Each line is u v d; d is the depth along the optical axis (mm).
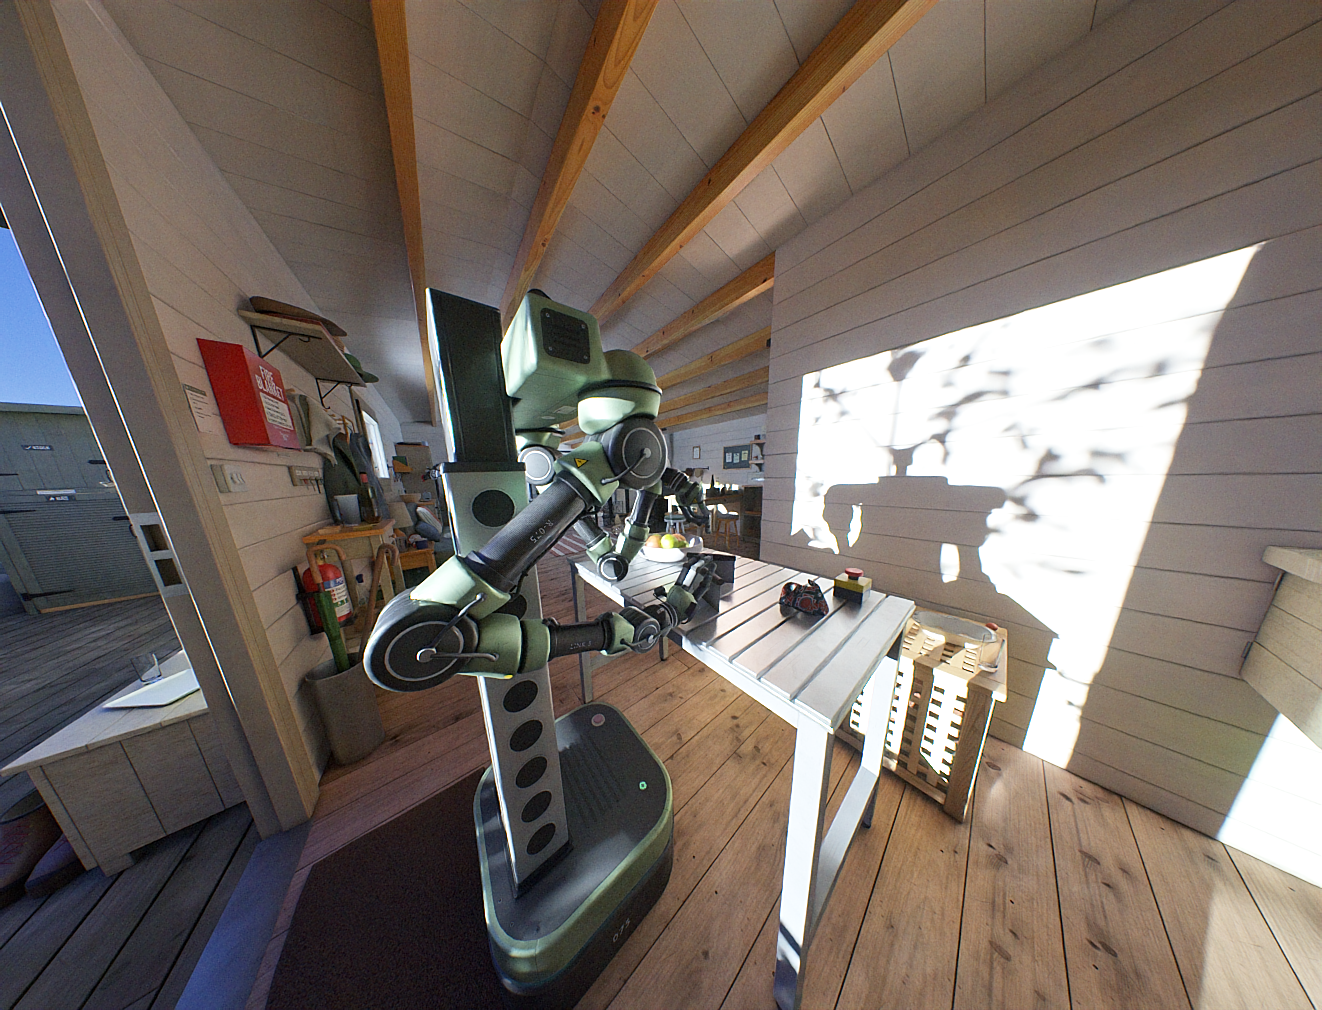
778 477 1685
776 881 747
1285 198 635
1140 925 657
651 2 731
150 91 823
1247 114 652
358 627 1412
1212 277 704
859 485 1360
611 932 601
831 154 1095
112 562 2730
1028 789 936
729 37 848
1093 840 806
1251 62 642
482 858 628
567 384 387
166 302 750
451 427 413
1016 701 1061
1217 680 767
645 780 775
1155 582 816
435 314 384
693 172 1201
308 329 1160
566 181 1168
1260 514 699
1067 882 728
